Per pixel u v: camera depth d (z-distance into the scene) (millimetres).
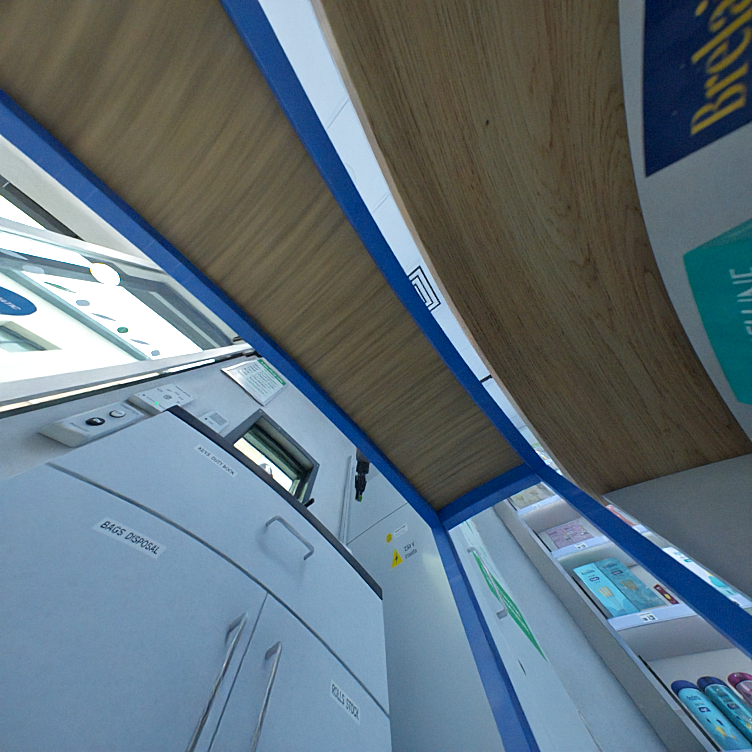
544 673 1105
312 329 496
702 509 561
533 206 432
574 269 467
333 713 547
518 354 515
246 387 1417
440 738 715
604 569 1639
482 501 621
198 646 426
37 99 403
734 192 382
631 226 452
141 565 418
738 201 384
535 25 379
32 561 364
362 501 1476
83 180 394
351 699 588
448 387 554
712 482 584
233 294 471
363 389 548
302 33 1896
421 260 2283
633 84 395
